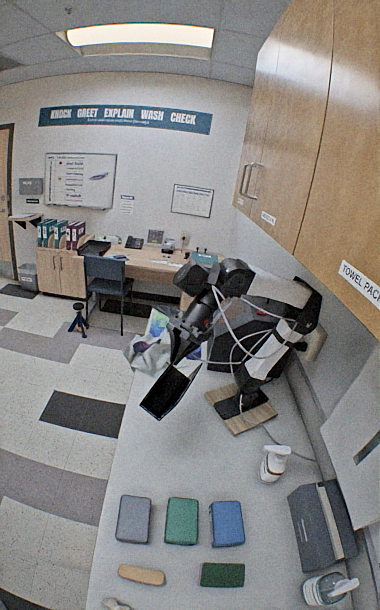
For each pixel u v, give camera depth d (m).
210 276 0.535
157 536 0.403
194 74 1.996
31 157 2.378
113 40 1.316
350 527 0.353
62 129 2.261
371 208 0.213
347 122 0.245
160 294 3.176
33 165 2.424
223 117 2.251
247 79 1.911
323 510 0.409
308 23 0.298
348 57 0.210
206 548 0.386
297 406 0.826
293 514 0.458
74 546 0.774
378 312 0.195
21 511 0.845
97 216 2.732
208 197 2.642
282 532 0.423
